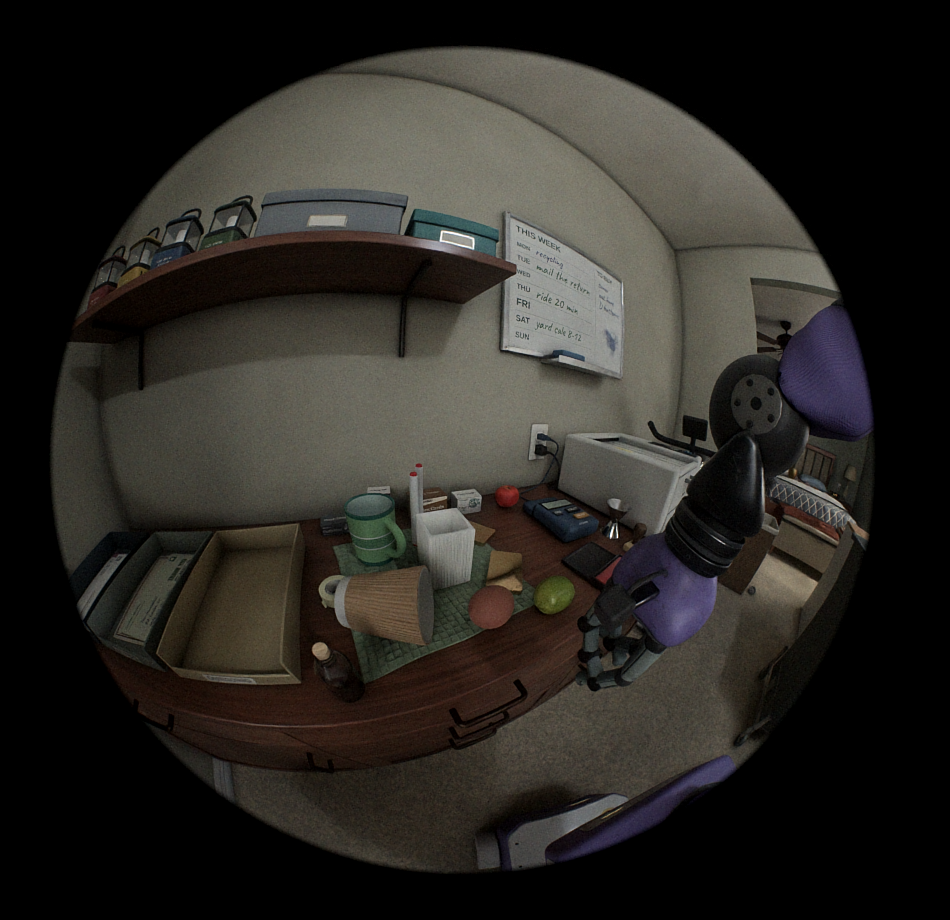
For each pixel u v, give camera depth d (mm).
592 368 663
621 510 455
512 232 488
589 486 629
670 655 650
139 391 204
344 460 513
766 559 951
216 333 293
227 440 372
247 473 412
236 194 156
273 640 198
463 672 216
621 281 710
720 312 813
